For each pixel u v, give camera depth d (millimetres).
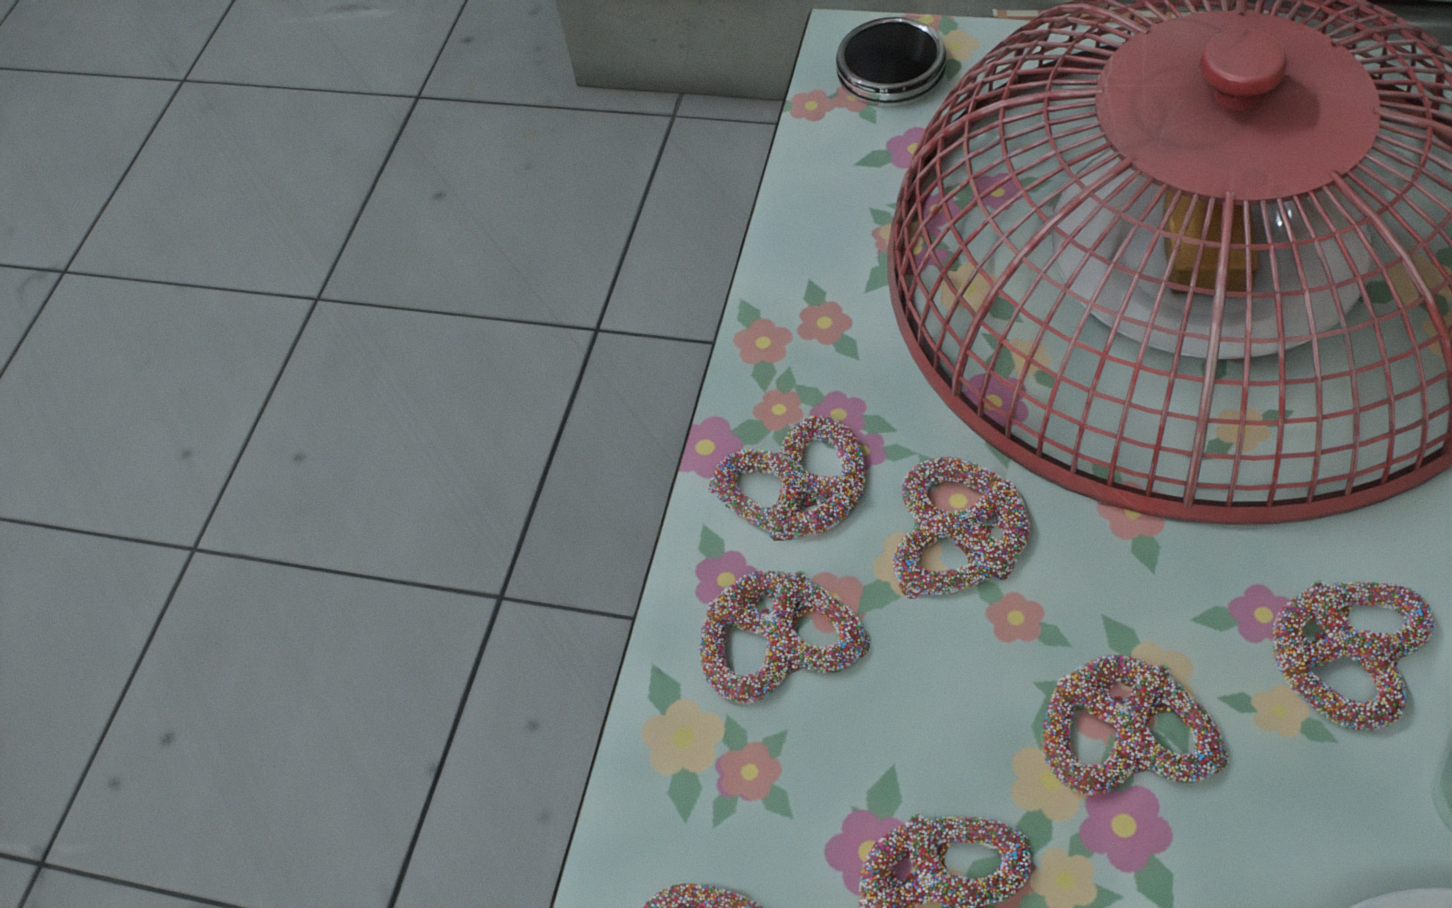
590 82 1704
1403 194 774
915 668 785
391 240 1607
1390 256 904
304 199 1659
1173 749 743
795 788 754
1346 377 857
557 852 1195
